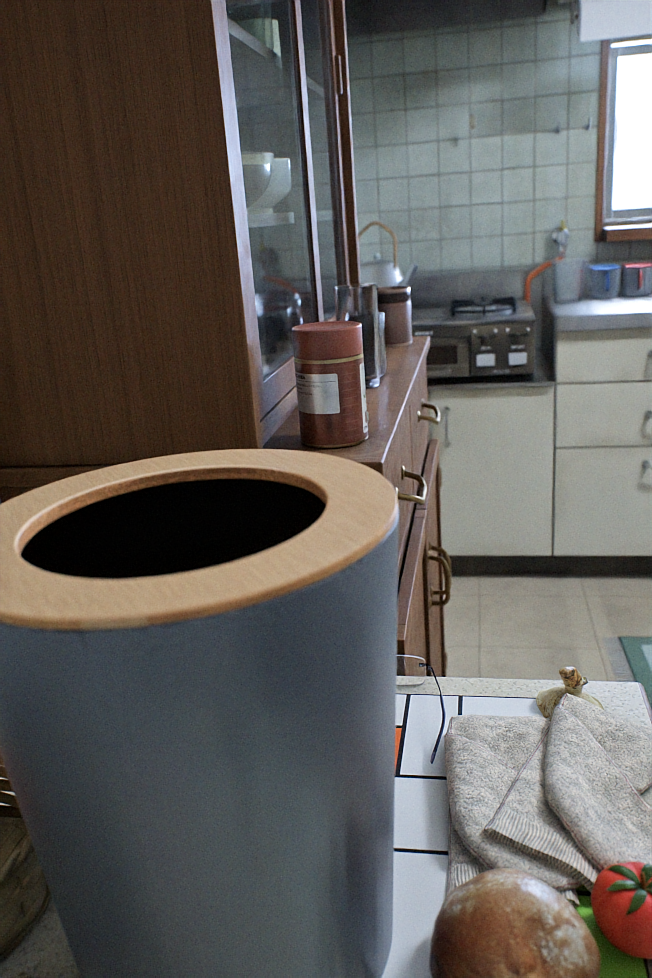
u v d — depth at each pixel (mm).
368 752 440
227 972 431
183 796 383
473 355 2509
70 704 367
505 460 2585
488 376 2601
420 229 2954
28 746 393
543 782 640
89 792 388
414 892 581
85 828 400
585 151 2788
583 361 2448
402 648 966
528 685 822
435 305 2878
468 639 2391
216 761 379
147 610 349
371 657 422
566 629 2407
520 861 576
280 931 431
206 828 392
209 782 382
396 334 1615
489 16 2689
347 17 2756
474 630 2439
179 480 544
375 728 442
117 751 373
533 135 2797
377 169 2912
